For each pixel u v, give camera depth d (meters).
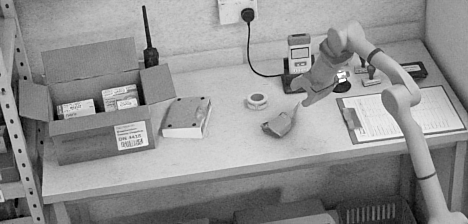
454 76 2.653
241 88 2.715
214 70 2.809
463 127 2.470
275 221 2.893
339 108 2.592
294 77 2.663
